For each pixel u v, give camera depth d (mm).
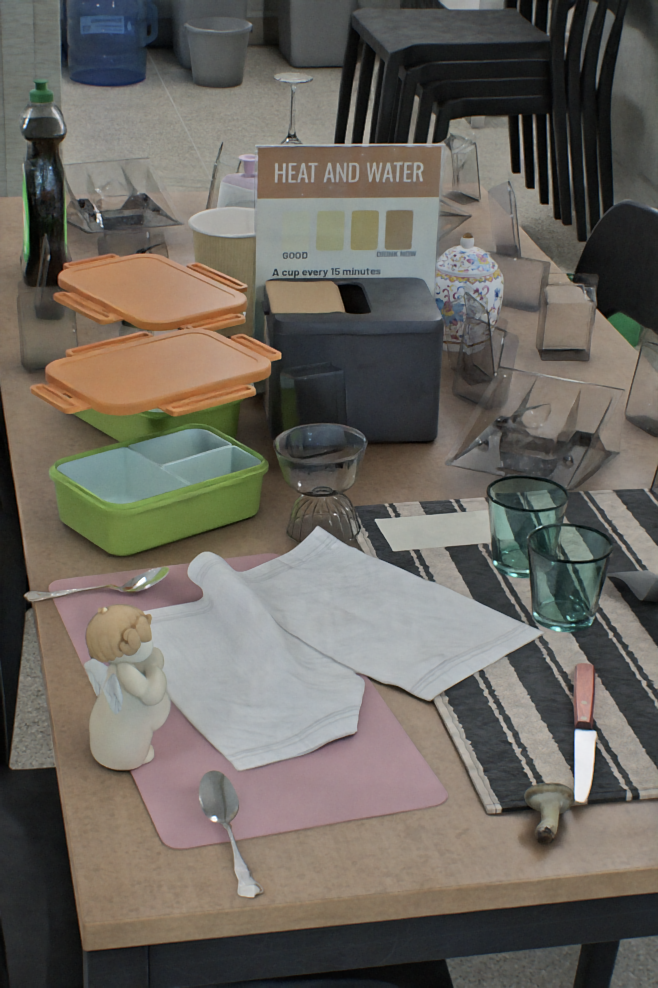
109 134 6139
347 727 1663
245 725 1677
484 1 6153
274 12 7313
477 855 1524
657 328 2853
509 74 4844
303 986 1814
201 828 1543
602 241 2982
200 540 1997
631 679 1766
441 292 2448
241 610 1798
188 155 5952
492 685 1749
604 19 4781
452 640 1814
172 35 7139
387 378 2190
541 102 4891
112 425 2202
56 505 2059
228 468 2076
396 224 2282
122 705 1590
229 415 2195
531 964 2558
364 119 5238
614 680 1763
